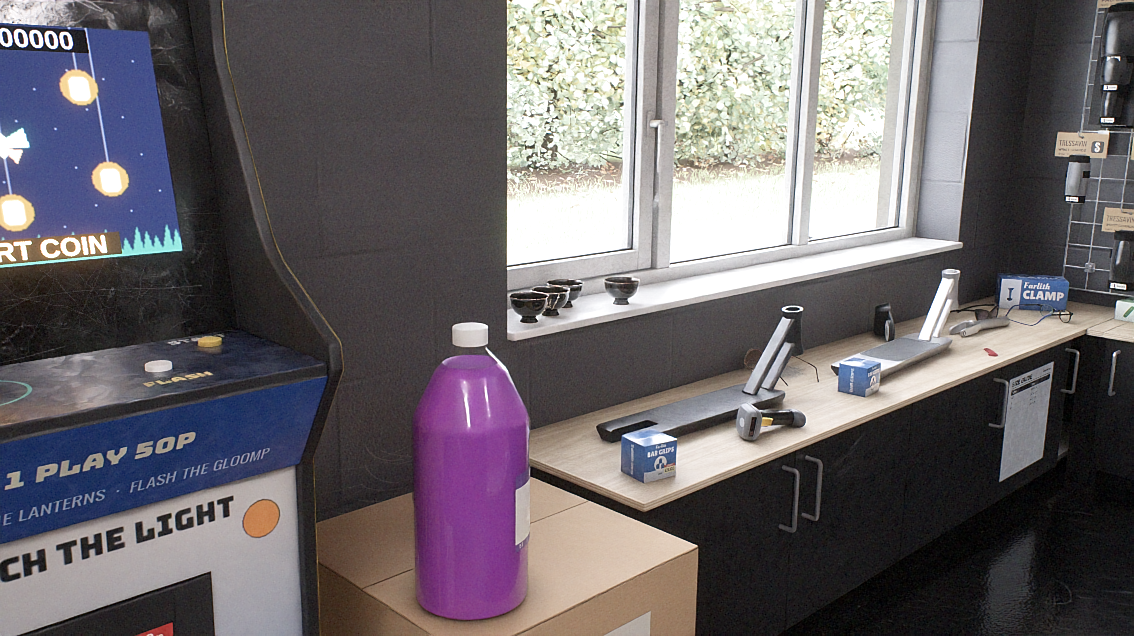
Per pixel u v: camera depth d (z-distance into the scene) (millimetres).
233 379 1015
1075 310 3324
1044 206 3497
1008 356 2721
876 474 2325
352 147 1679
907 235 3398
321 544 1585
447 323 1880
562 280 2254
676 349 2373
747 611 2032
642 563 1534
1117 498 3060
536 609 1394
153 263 1164
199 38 1196
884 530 2398
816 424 2133
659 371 2342
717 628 1965
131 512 1046
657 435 1839
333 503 1768
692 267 2620
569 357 2124
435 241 1829
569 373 2132
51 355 1088
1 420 884
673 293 2392
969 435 2651
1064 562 2632
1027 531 2814
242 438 1067
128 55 1154
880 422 2297
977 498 2755
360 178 1699
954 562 2618
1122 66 3047
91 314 1117
